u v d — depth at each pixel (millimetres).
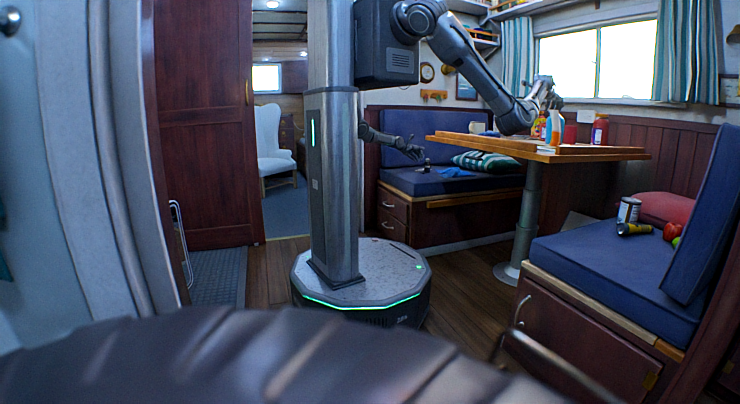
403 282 1084
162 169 741
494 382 145
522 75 1793
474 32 1920
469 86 2257
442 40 797
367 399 115
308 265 1213
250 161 1850
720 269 540
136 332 164
